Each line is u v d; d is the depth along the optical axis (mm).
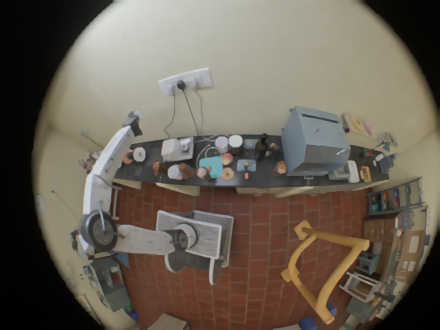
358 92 348
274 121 759
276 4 102
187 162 874
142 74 336
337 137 521
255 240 1368
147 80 382
